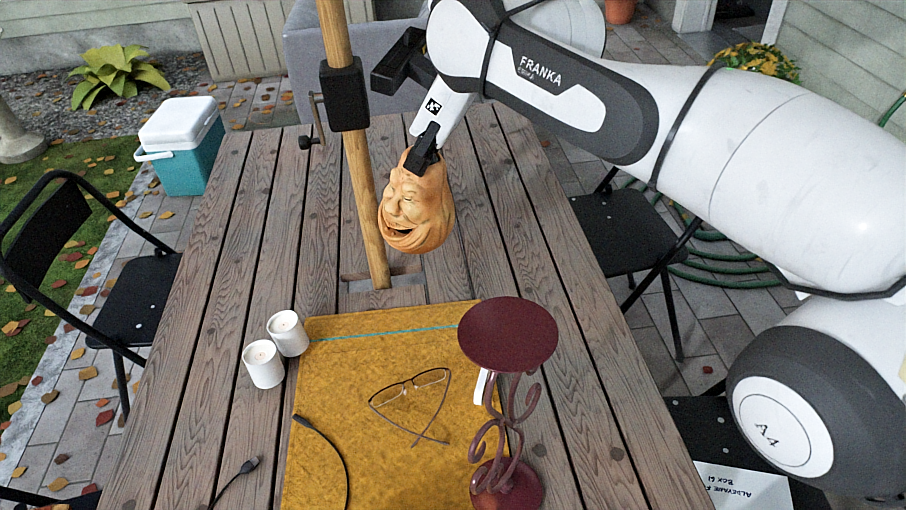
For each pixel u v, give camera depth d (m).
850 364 0.328
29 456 1.758
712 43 3.679
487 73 0.490
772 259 0.386
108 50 3.850
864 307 0.356
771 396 0.347
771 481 1.073
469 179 1.397
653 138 0.405
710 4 3.716
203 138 2.676
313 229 1.293
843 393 0.321
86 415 1.859
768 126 0.366
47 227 1.451
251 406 0.947
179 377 1.003
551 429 0.877
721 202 0.391
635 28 3.966
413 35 0.743
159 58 4.179
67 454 1.755
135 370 1.987
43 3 3.882
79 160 3.130
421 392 0.940
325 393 0.951
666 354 1.879
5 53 4.065
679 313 2.007
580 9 0.538
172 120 2.642
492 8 0.478
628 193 1.783
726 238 2.262
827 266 0.349
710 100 0.389
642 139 0.406
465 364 0.976
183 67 4.016
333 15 0.801
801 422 0.334
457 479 0.823
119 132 3.343
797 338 0.351
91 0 3.903
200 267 1.222
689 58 3.547
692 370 1.825
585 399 0.912
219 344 1.054
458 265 1.169
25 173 3.067
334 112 0.883
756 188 0.367
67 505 1.099
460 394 0.931
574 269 1.137
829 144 0.345
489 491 0.731
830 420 0.323
